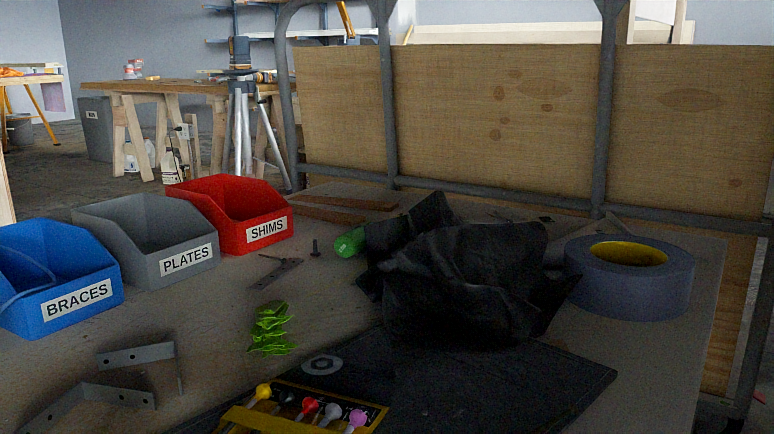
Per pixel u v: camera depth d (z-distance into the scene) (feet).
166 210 2.422
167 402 1.407
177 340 1.713
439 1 17.679
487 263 1.839
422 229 2.082
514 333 1.637
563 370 1.509
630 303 1.778
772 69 3.210
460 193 4.584
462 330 1.711
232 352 1.643
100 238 2.140
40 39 28.681
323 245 2.528
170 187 2.566
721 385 4.057
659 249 1.977
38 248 2.142
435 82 4.439
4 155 20.097
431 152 4.693
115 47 27.296
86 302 1.832
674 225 3.841
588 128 3.925
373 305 1.937
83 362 1.589
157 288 2.061
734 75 3.328
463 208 3.079
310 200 3.241
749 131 3.391
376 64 4.671
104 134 18.030
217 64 23.723
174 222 2.412
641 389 1.438
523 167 4.298
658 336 1.701
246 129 7.959
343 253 2.336
